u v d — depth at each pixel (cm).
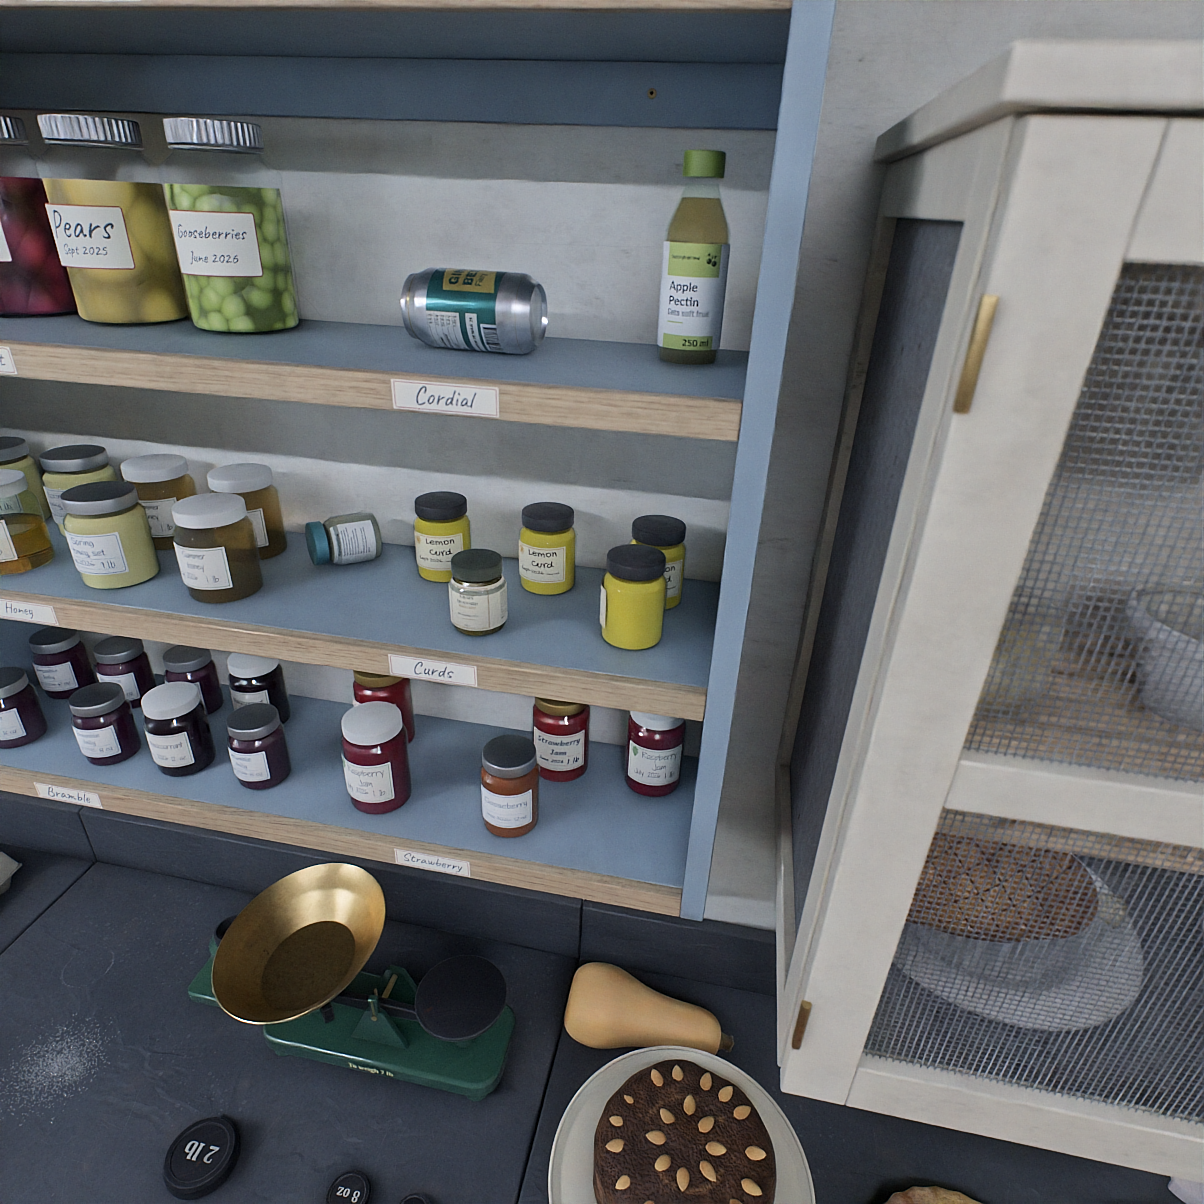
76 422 91.7
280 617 73.8
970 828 46.3
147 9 49.6
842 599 65.8
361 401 58.5
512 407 56.3
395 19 51.3
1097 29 57.7
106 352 60.8
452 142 69.8
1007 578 37.5
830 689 66.1
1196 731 61.1
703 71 62.0
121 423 90.5
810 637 81.1
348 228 75.1
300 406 85.0
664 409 54.2
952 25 59.2
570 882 78.5
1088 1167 92.3
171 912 119.5
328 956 99.9
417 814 85.5
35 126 76.4
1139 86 27.4
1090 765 42.6
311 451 87.3
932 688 41.1
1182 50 26.8
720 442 77.7
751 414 53.0
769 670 88.9
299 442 87.1
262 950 99.2
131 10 50.1
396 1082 98.0
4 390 91.6
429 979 97.4
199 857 122.2
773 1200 74.4
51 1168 88.0
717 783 68.6
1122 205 29.8
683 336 62.9
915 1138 94.4
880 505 53.9
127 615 73.4
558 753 88.4
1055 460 34.6
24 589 76.8
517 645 70.9
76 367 61.9
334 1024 100.4
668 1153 75.8
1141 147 28.9
